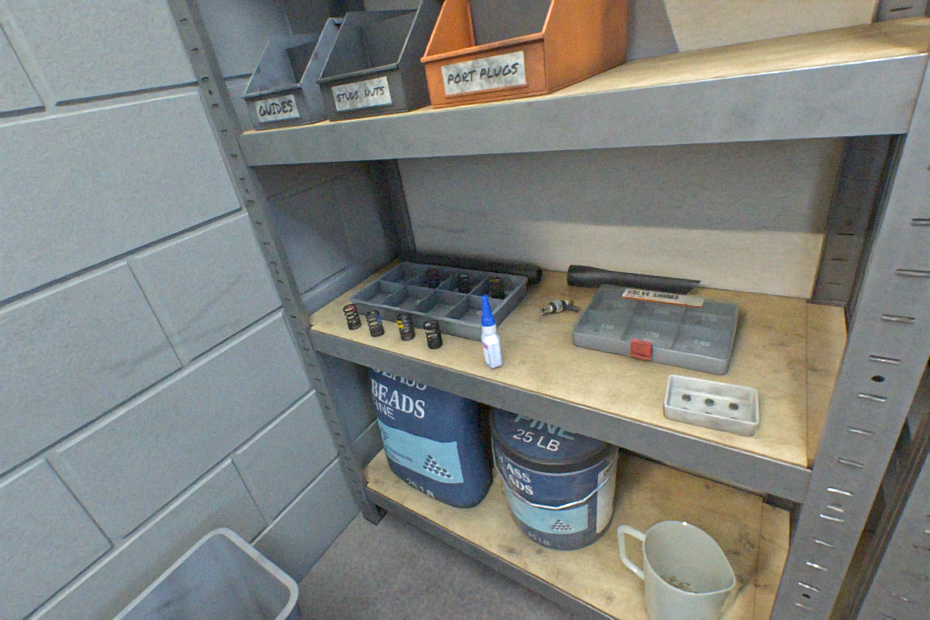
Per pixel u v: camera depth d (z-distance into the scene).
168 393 0.740
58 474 0.635
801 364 0.561
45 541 0.630
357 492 1.098
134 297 0.680
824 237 0.624
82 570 0.673
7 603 0.605
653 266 0.800
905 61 0.280
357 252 1.041
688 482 0.931
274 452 0.926
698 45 0.621
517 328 0.744
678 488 0.923
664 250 0.776
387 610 0.946
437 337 0.745
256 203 0.759
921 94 0.280
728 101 0.339
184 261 0.733
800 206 0.640
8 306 0.570
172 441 0.755
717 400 0.529
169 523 0.769
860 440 0.394
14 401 0.584
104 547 0.692
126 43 0.631
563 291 0.826
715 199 0.696
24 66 0.553
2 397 0.574
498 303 0.776
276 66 0.718
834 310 0.643
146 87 0.657
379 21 0.653
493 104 0.450
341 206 0.985
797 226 0.653
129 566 0.725
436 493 0.971
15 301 0.575
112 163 0.636
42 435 0.612
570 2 0.443
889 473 0.461
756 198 0.665
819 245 0.649
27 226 0.571
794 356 0.575
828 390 0.517
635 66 0.545
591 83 0.456
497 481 1.015
